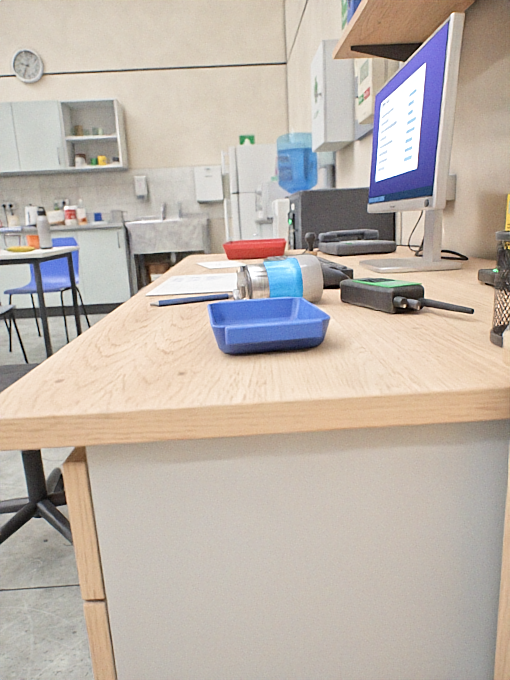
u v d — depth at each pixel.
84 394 0.365
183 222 4.866
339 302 0.696
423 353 0.425
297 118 4.523
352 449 0.365
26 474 1.370
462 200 1.335
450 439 0.366
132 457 0.360
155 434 0.336
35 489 1.379
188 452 0.361
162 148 5.233
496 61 1.127
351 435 0.363
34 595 1.201
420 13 1.232
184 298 0.751
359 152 2.387
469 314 0.572
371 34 1.358
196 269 1.306
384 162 1.145
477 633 0.406
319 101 2.521
